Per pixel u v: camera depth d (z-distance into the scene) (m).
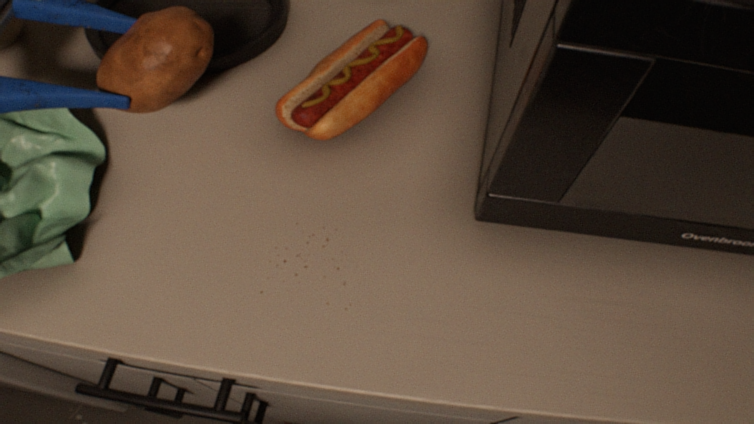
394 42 0.500
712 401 0.382
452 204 0.465
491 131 0.447
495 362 0.397
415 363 0.395
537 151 0.339
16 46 0.554
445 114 0.514
